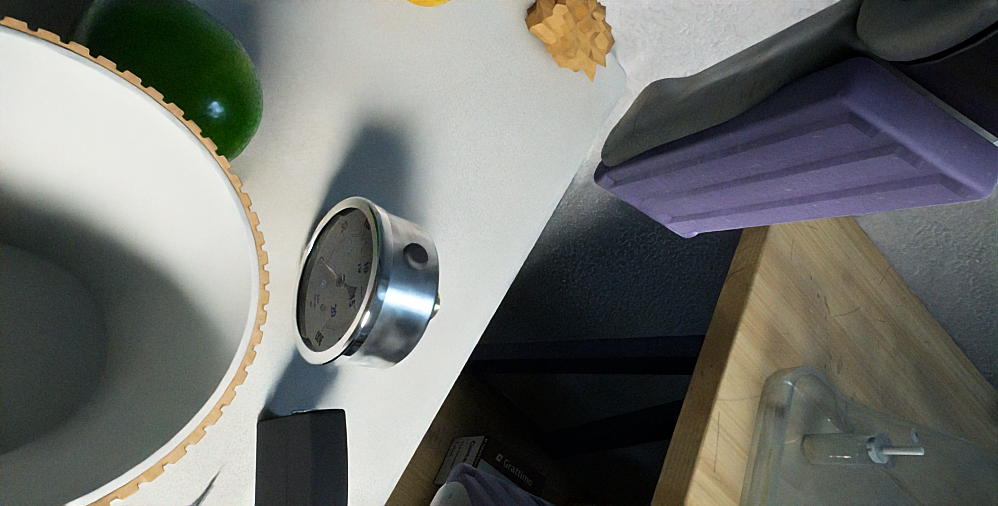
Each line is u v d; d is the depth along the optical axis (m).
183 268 0.186
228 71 0.229
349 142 0.314
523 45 0.404
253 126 0.244
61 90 0.156
